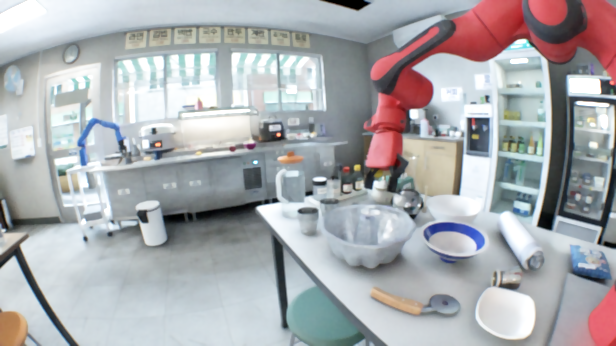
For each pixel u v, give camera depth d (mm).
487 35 264
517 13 194
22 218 1673
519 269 264
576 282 145
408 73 451
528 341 131
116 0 1527
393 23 2918
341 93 3805
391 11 2521
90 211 1879
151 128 2173
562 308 126
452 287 350
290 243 647
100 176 2371
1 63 1145
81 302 891
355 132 4034
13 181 1577
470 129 2069
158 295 1201
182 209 2477
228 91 3016
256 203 3143
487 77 1977
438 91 2738
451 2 1929
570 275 174
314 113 3628
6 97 1361
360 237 532
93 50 2065
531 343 123
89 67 2084
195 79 2812
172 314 1048
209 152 2521
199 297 1247
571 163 861
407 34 2785
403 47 415
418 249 528
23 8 704
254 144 2488
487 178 1819
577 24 82
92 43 2034
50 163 1964
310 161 3073
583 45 101
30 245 1283
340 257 521
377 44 3669
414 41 387
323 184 941
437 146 2423
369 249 432
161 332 881
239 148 2668
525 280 266
